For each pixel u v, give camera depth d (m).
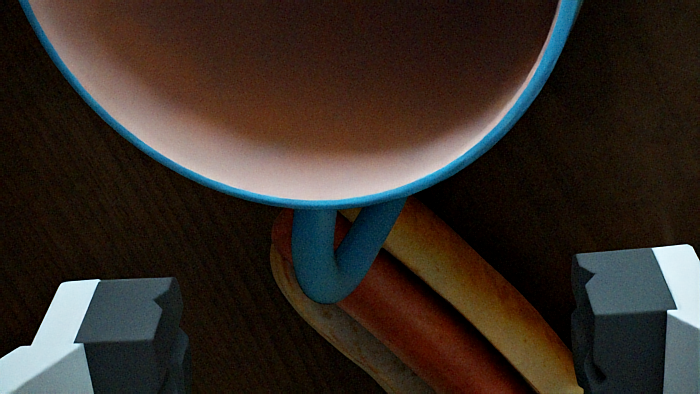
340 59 0.244
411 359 0.313
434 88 0.224
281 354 0.375
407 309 0.309
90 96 0.199
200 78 0.220
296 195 0.196
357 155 0.206
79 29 0.203
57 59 0.197
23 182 0.375
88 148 0.360
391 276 0.308
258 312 0.370
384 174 0.195
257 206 0.350
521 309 0.316
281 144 0.211
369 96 0.229
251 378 0.384
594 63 0.297
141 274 0.378
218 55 0.228
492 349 0.344
